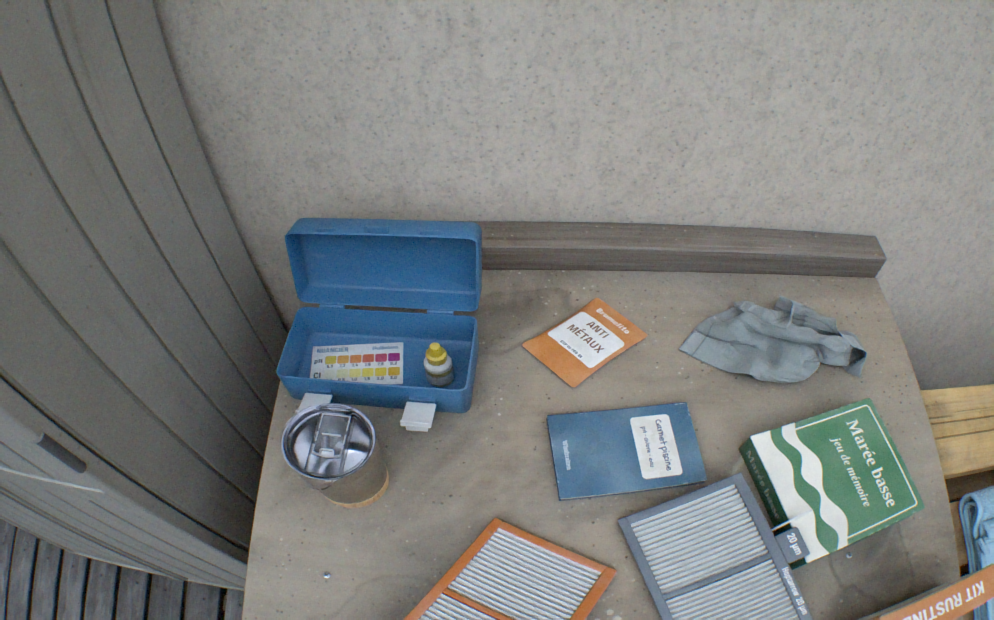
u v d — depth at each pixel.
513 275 0.808
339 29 0.561
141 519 0.593
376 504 0.610
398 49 0.587
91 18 0.387
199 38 0.552
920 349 1.086
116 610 1.120
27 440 0.397
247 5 0.524
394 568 0.564
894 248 0.826
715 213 0.789
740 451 0.638
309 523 0.593
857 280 0.802
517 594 0.522
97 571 1.166
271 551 0.570
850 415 0.620
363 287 0.725
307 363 0.718
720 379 0.703
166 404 0.601
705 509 0.575
